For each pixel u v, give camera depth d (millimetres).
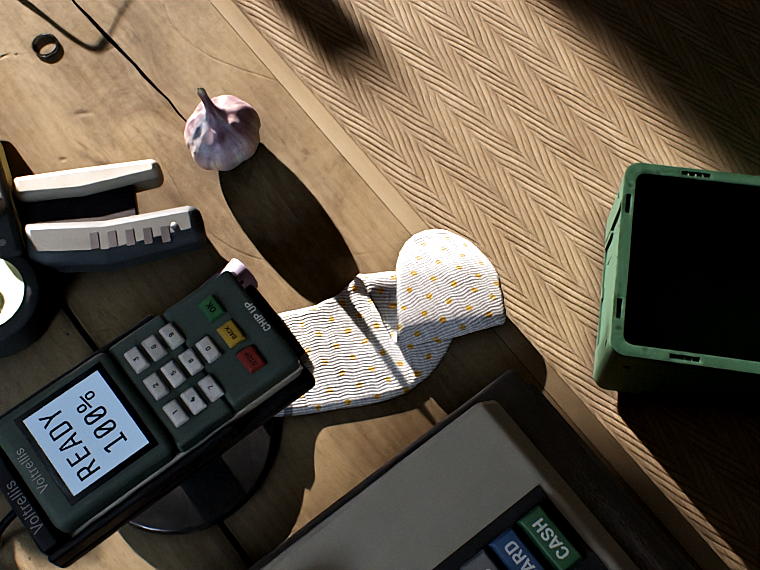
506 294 1821
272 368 701
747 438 1730
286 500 780
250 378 699
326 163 874
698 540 766
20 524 778
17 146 884
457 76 1971
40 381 814
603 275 1810
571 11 2014
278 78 902
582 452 680
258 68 906
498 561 613
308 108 892
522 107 1946
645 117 1934
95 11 928
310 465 788
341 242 850
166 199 865
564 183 1892
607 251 1820
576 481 674
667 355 1595
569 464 677
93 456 677
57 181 837
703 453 1723
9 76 907
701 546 764
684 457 1721
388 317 817
